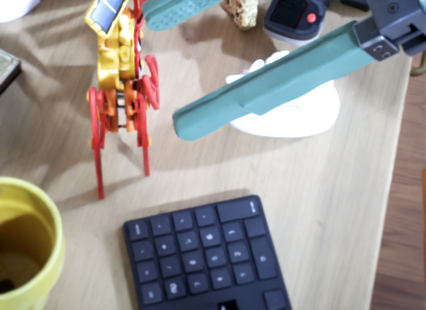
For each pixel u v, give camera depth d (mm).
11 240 988
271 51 1130
